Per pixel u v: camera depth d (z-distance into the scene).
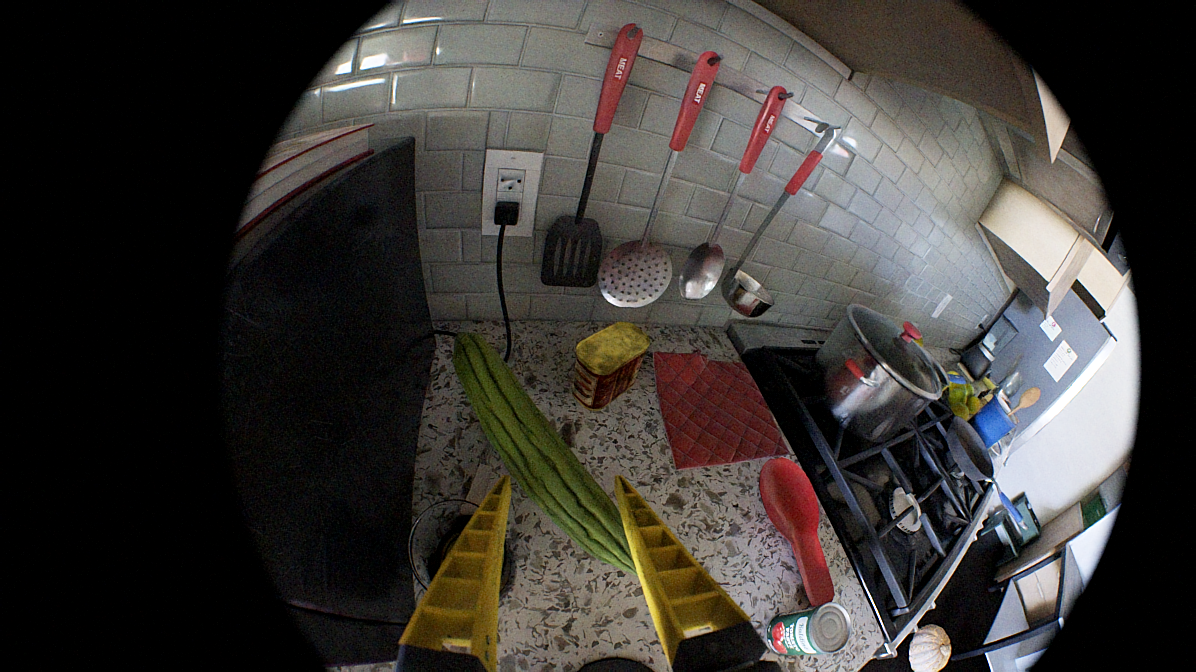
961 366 1.269
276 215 0.059
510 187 0.320
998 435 0.640
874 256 0.628
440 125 0.227
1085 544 0.677
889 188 0.486
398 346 0.233
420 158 0.242
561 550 0.277
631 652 0.225
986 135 0.401
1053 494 1.316
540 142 0.294
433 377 0.350
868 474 0.512
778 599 0.302
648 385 0.476
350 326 0.142
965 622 1.085
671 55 0.252
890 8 0.112
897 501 0.474
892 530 0.428
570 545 0.284
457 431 0.319
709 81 0.248
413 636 0.052
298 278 0.080
